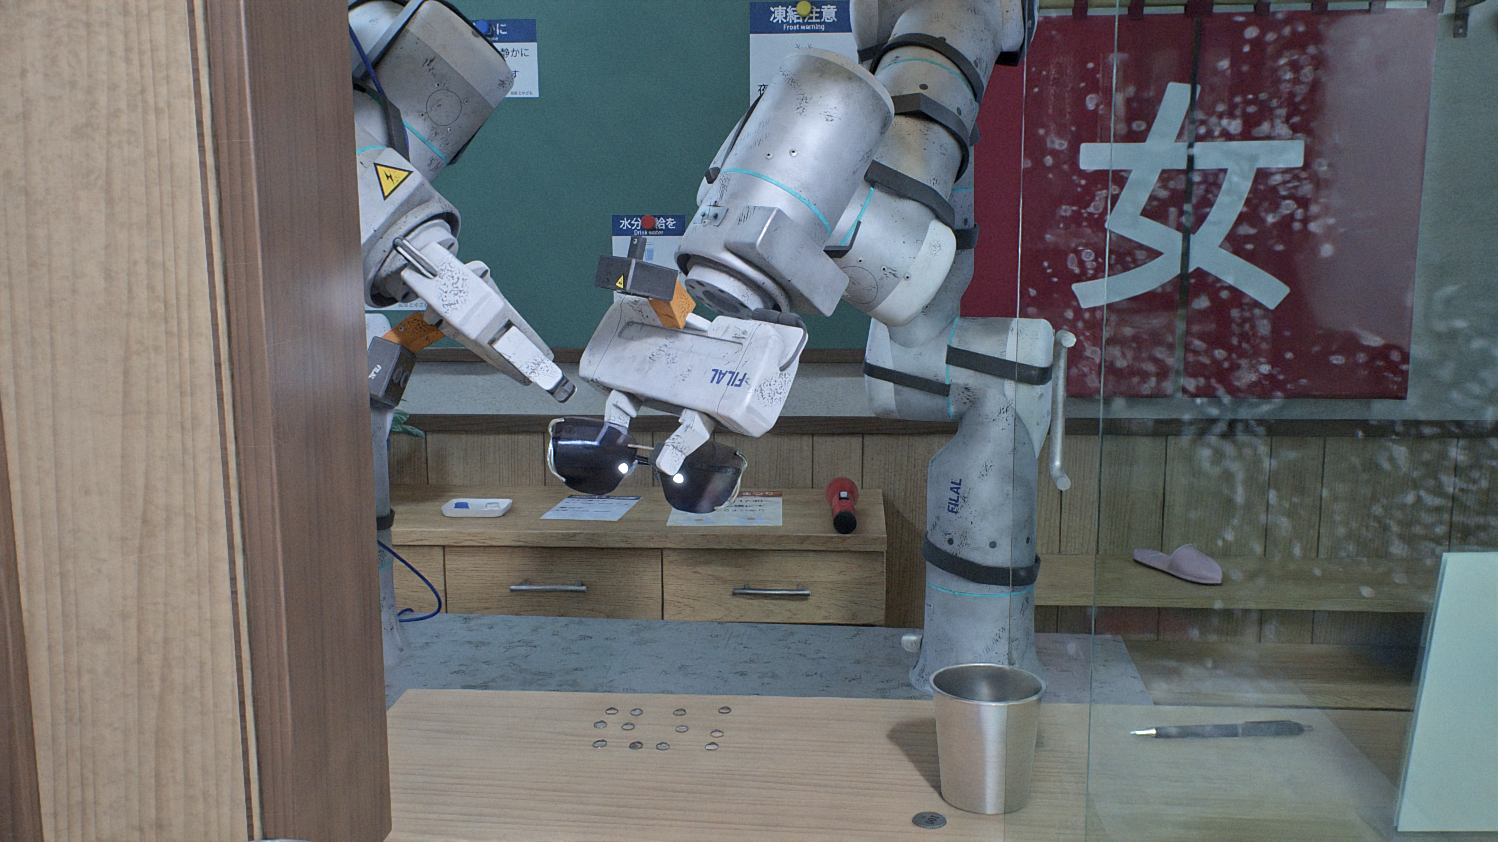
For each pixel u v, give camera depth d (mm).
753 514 2478
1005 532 1462
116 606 715
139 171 675
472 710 1074
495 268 2679
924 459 2688
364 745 813
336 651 768
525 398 2731
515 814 888
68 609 717
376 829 836
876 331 1484
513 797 913
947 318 1468
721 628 1747
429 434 2759
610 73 2598
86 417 699
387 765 854
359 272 799
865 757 976
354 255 791
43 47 668
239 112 656
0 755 721
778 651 1654
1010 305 2566
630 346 1007
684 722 1045
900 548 2722
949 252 1106
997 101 2503
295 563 710
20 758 721
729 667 1597
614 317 1032
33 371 697
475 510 2461
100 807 735
